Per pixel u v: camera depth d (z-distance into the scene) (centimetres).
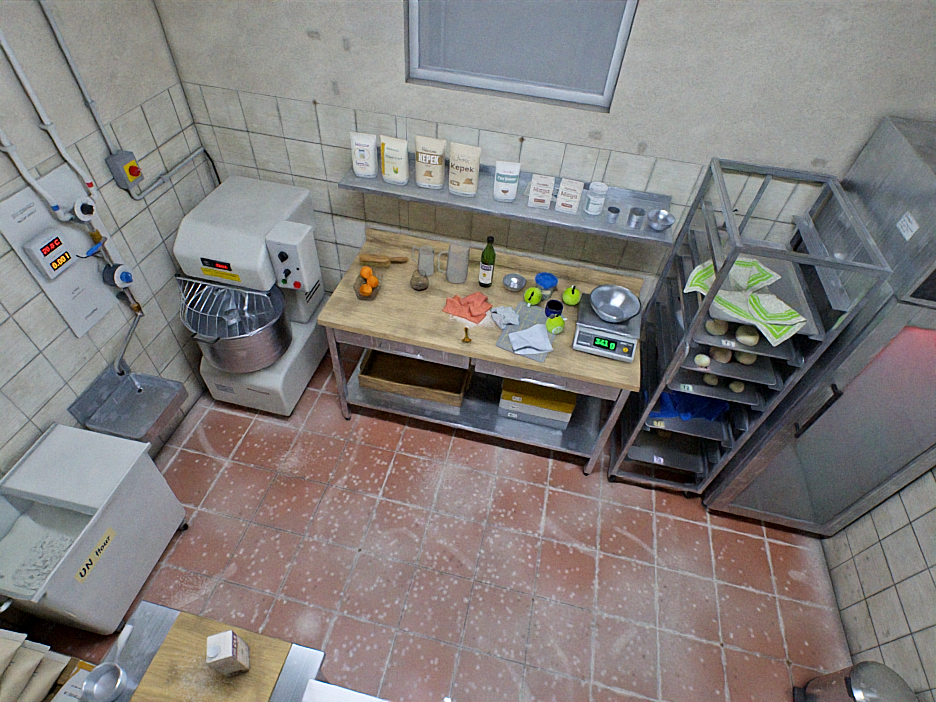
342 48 218.8
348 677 220.1
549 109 217.5
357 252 299.4
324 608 238.2
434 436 305.9
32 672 185.7
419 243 281.3
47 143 189.7
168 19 226.9
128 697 152.4
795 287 209.4
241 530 260.6
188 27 227.4
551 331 242.6
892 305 165.3
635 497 286.4
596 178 234.4
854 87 187.6
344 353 346.8
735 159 214.9
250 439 297.0
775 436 220.7
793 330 188.5
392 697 216.1
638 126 214.3
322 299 320.5
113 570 207.2
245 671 157.6
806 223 216.5
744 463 241.9
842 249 198.9
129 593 220.8
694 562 263.2
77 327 217.3
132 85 220.8
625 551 265.0
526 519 273.7
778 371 216.3
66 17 187.0
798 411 207.0
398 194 226.4
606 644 234.8
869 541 240.8
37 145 186.3
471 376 310.9
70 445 209.3
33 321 198.7
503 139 231.2
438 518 271.1
